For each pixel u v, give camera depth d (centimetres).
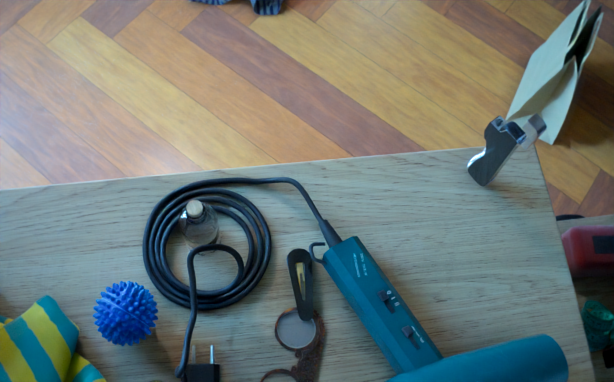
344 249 63.9
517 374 56.7
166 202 69.1
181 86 162.6
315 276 66.8
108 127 156.8
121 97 160.5
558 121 153.8
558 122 154.0
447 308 66.1
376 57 169.5
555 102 152.1
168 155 154.7
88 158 153.2
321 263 64.6
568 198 156.0
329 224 66.7
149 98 160.7
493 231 69.9
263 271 66.1
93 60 164.5
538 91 148.1
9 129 155.2
